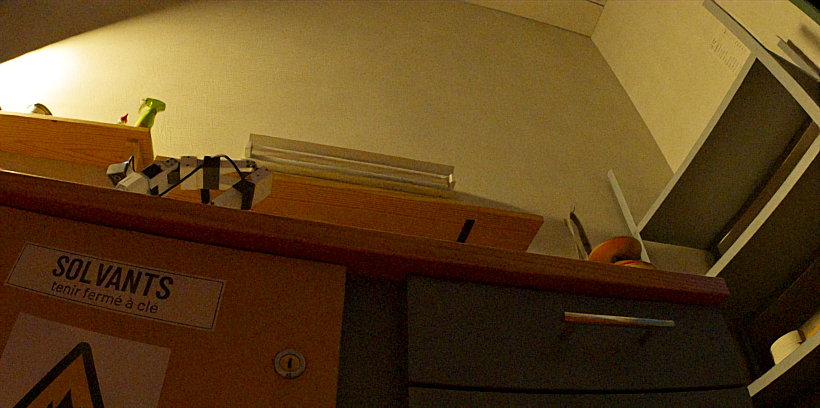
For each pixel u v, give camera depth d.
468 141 1.764
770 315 1.313
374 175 1.485
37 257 0.427
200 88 1.658
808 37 1.208
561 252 1.476
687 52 1.926
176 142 1.445
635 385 0.483
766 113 1.204
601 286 0.561
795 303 1.211
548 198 1.643
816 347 0.832
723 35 1.673
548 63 2.419
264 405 0.394
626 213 1.635
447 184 1.502
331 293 0.490
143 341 0.404
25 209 0.470
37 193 0.457
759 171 1.371
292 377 0.416
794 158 1.289
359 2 2.435
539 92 2.163
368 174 1.482
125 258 0.458
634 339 0.528
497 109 1.967
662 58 2.122
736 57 1.596
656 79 2.167
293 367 0.423
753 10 1.485
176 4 2.083
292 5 2.264
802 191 0.957
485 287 0.538
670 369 0.506
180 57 1.773
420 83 1.974
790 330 1.209
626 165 1.917
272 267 0.495
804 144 1.244
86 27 1.821
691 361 0.520
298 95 1.741
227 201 0.744
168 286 0.450
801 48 1.247
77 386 0.355
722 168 1.368
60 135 1.213
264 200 1.192
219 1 2.169
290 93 1.740
